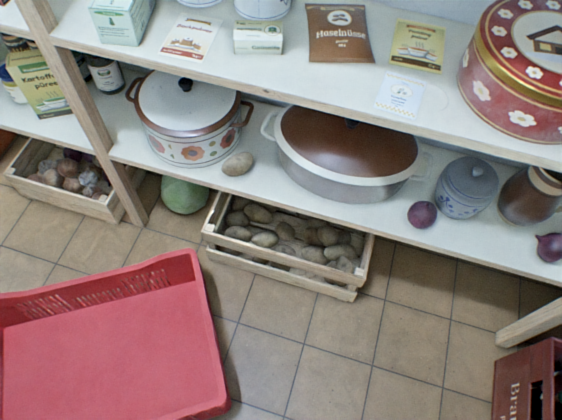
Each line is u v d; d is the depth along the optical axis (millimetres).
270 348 1238
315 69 738
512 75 607
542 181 857
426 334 1270
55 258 1355
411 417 1158
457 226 995
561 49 636
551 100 595
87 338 1223
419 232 984
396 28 796
